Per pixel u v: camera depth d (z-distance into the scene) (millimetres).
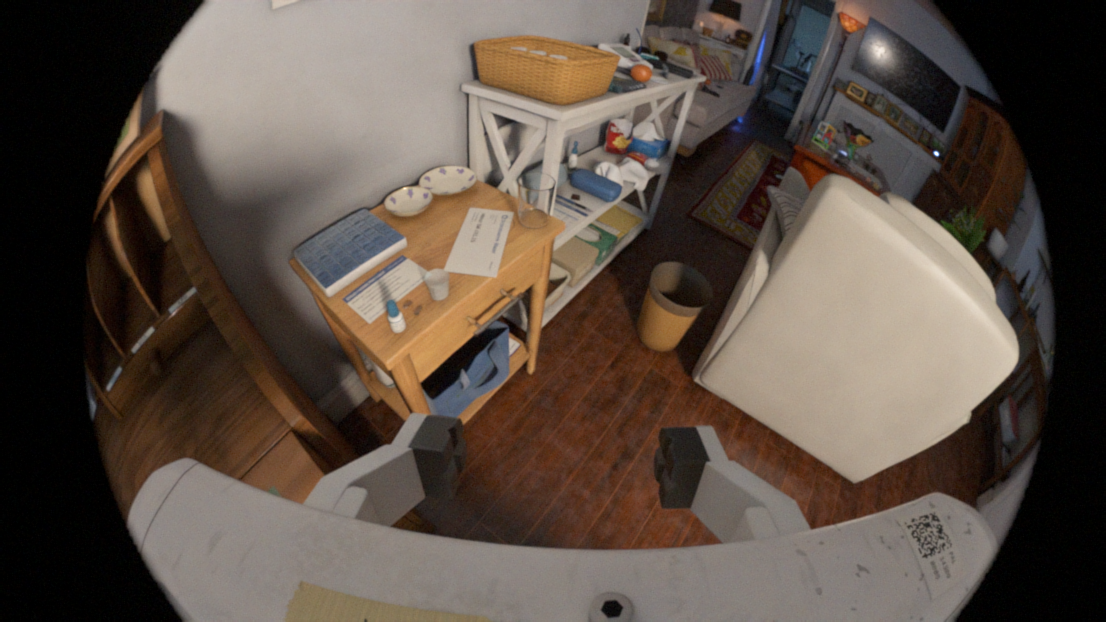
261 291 611
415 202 771
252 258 558
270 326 670
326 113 539
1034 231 906
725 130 3286
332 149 599
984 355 503
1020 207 1115
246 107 391
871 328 705
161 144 203
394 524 643
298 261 606
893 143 2710
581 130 1273
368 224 680
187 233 229
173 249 341
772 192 975
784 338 886
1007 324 453
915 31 1724
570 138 1329
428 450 85
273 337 689
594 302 1484
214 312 249
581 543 913
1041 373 687
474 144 881
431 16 578
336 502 63
